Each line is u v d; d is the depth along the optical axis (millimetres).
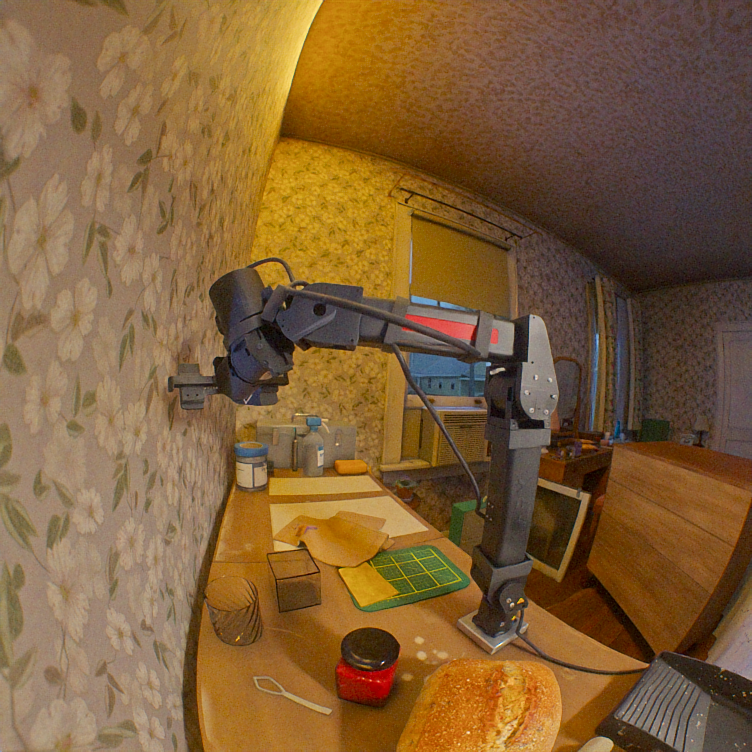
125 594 159
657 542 722
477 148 1414
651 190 1170
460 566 532
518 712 113
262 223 1337
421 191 1698
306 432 1189
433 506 1763
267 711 162
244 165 647
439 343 290
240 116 422
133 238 203
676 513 660
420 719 142
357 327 275
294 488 945
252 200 981
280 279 1389
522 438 300
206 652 235
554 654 245
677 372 2462
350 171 1509
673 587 492
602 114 767
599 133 932
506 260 1941
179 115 183
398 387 1629
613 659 176
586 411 2445
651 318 2824
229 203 603
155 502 301
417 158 1595
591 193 1534
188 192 317
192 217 367
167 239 292
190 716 116
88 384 162
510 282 1971
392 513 805
